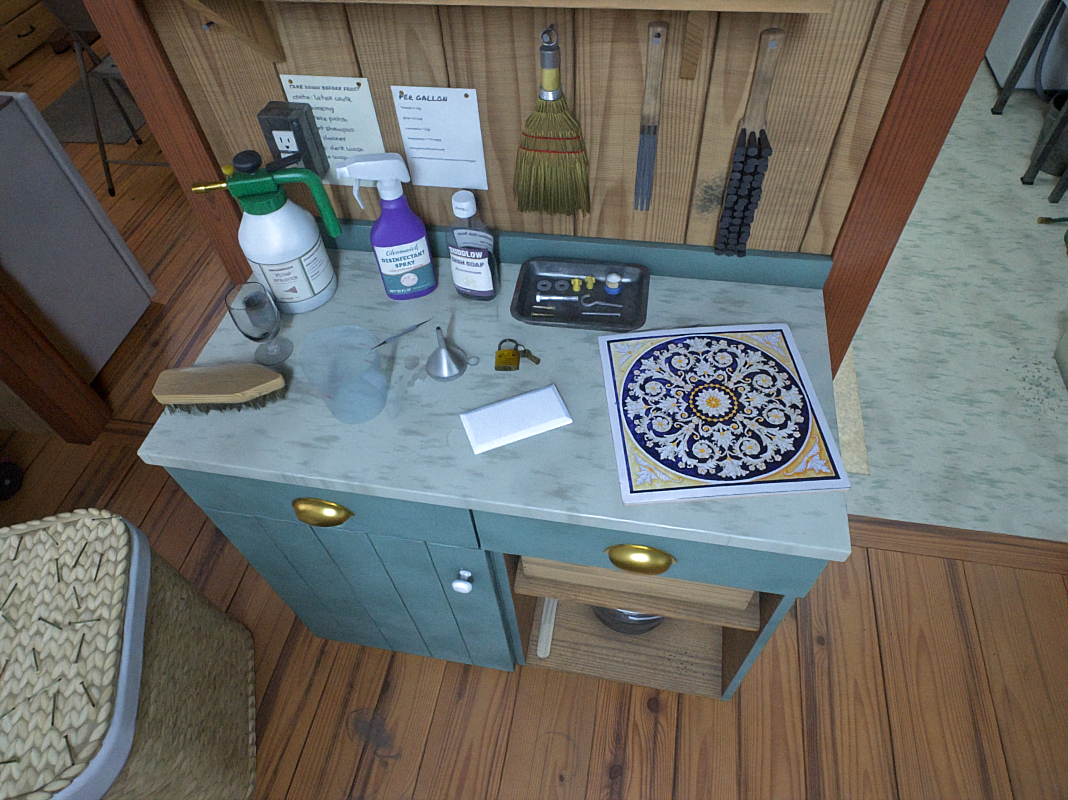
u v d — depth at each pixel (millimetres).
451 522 1005
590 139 1016
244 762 1504
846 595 1717
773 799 1451
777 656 1633
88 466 2090
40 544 1245
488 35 923
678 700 1585
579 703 1591
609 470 933
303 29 964
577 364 1055
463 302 1155
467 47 941
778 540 856
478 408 1002
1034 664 1592
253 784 1507
